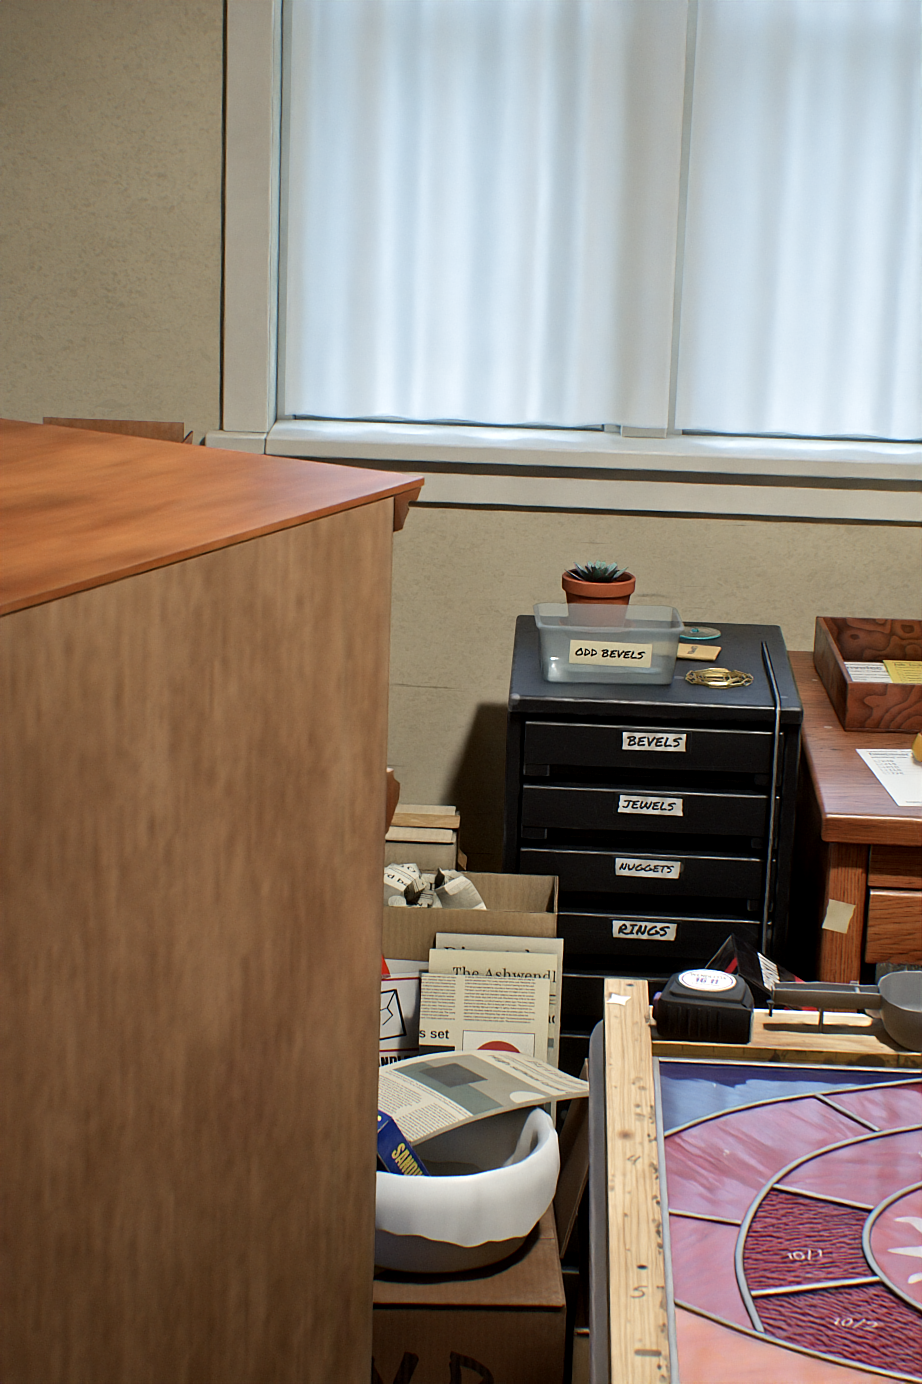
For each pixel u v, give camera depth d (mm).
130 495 1844
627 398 3669
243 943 1823
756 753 3169
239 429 3641
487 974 3077
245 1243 1886
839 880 3046
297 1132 1925
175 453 1992
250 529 1754
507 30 3534
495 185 3588
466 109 3584
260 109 3532
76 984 1664
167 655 1694
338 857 1915
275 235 3643
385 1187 2707
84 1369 1737
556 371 3654
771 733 3162
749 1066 2319
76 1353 1727
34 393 3654
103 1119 1712
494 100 3562
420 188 3596
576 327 3629
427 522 3677
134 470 1927
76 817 1637
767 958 2969
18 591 1575
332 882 1913
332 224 3608
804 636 3695
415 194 3601
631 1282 1910
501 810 3776
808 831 3394
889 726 3311
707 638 3445
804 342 3630
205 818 1760
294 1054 1904
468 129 3590
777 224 3599
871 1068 2317
